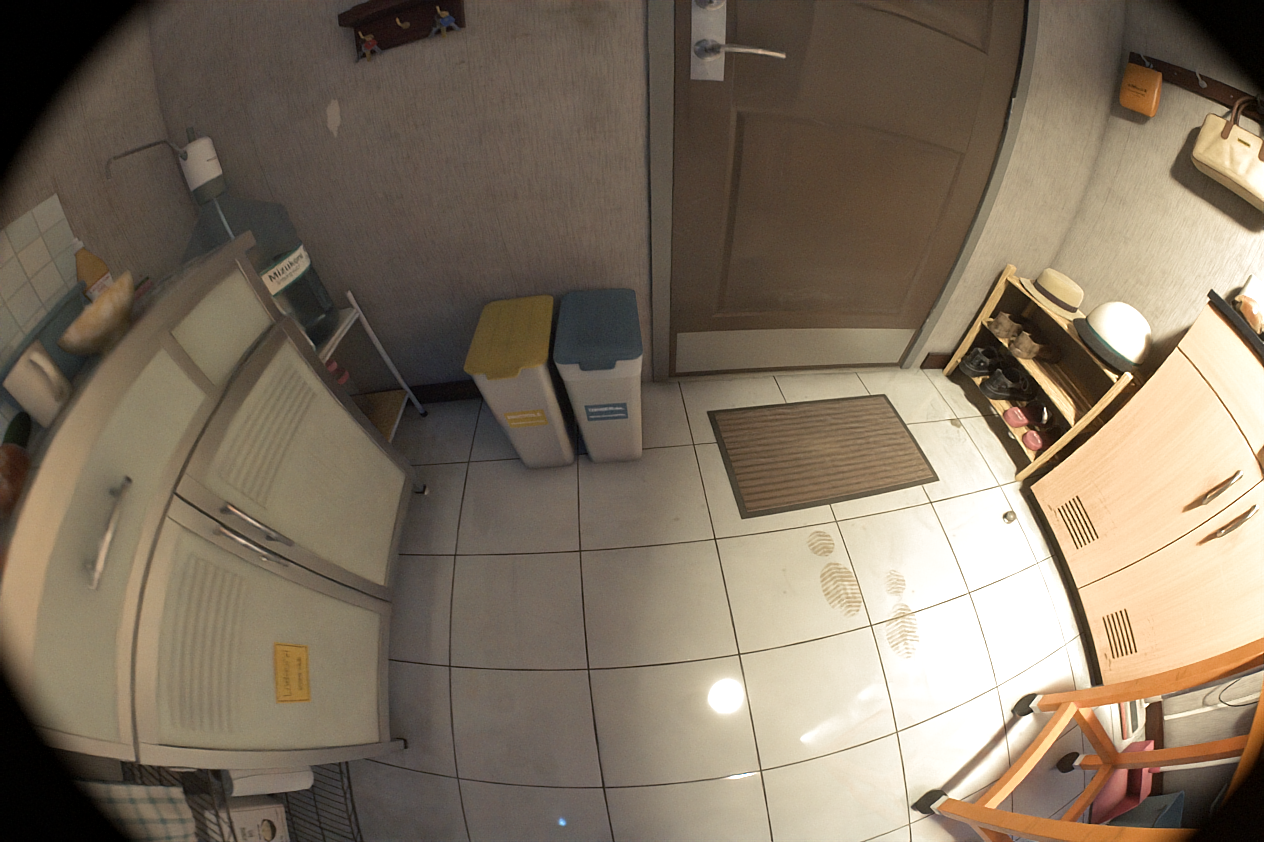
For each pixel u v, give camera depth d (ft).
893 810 1.312
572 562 2.789
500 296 2.989
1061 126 1.474
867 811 1.355
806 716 1.970
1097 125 1.272
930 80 1.511
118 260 0.812
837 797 1.489
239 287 1.189
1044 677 1.773
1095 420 2.428
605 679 2.204
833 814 1.389
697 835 1.371
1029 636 2.074
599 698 2.109
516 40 1.316
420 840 1.100
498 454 3.446
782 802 1.520
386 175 1.916
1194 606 0.792
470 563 2.746
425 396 3.775
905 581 2.592
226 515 1.054
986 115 1.651
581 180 2.266
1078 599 2.124
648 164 2.217
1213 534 0.808
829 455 3.406
